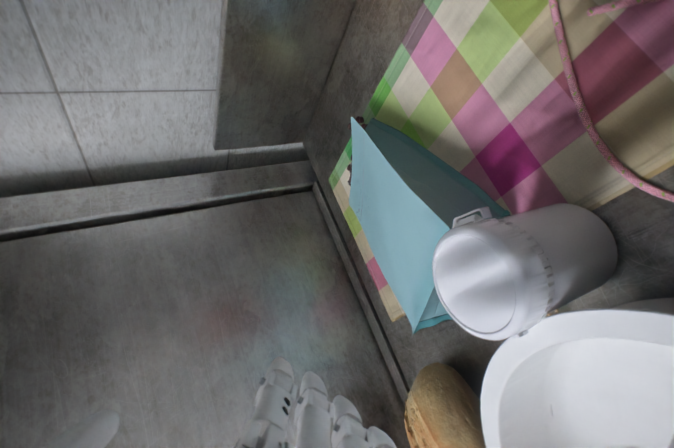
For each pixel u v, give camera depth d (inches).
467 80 12.02
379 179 13.73
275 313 19.84
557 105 9.69
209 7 14.89
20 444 13.94
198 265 19.67
